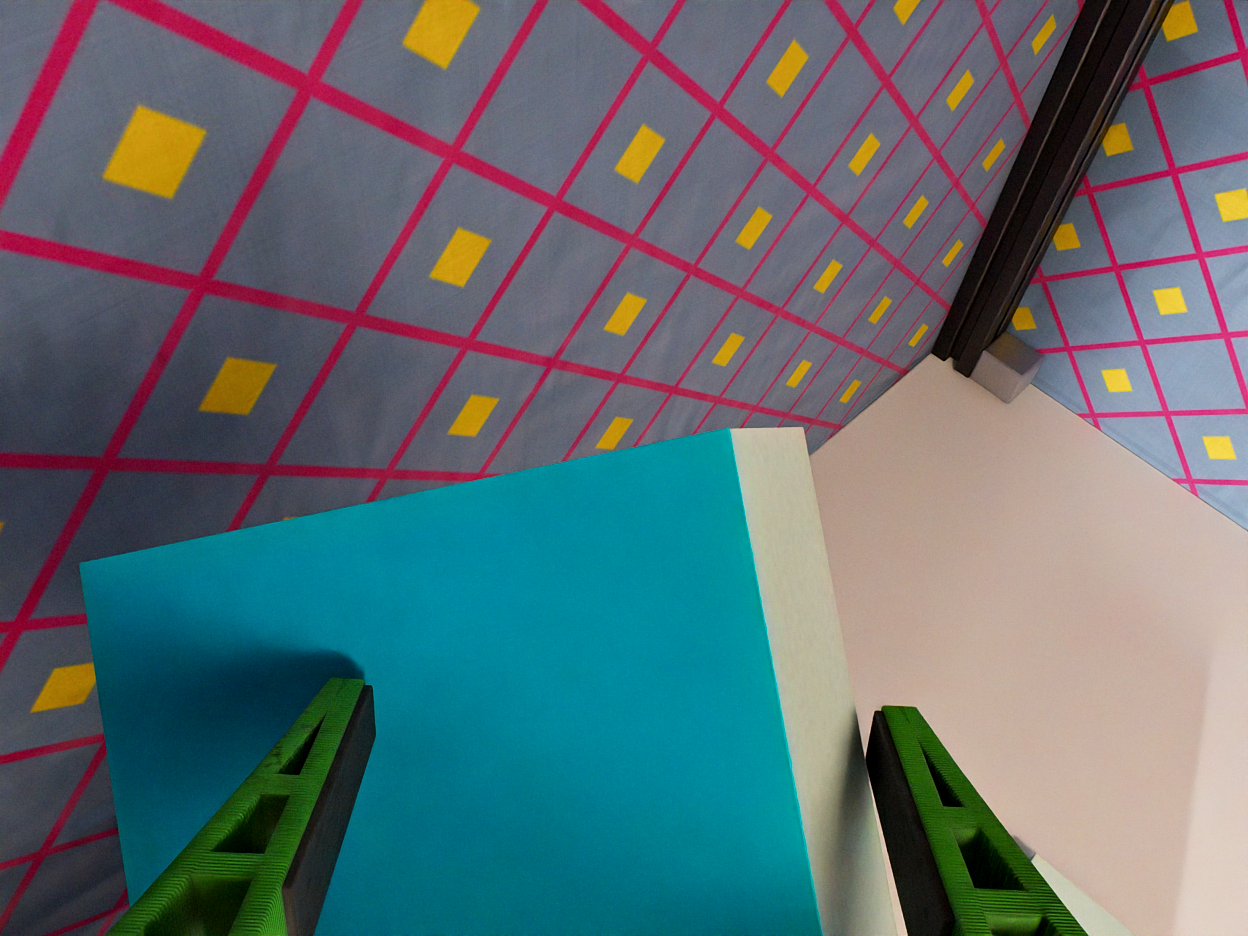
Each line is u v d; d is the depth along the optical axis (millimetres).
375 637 129
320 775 110
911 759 117
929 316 858
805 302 643
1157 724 737
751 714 107
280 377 348
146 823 149
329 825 108
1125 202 764
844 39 478
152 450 327
